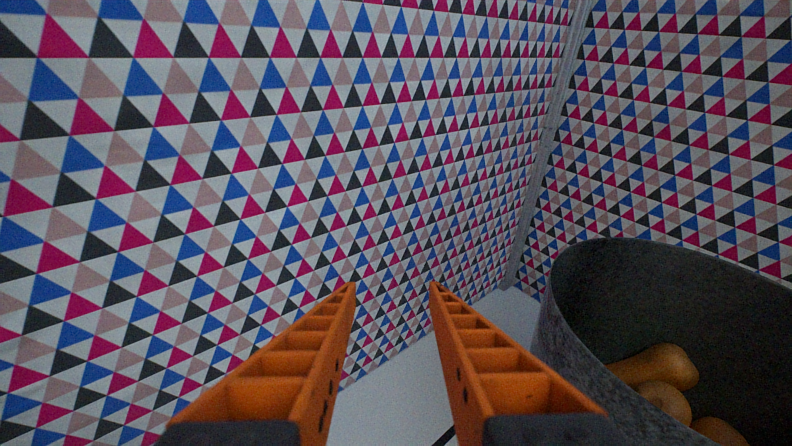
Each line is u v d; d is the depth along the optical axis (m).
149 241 0.319
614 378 0.265
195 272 0.360
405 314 0.664
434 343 0.738
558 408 0.082
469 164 0.599
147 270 0.328
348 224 0.472
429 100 0.476
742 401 0.419
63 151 0.256
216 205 0.346
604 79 0.627
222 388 0.080
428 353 0.714
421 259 0.622
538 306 0.860
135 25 0.254
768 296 0.393
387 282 0.584
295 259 0.437
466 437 0.085
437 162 0.541
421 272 0.640
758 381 0.405
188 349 0.391
